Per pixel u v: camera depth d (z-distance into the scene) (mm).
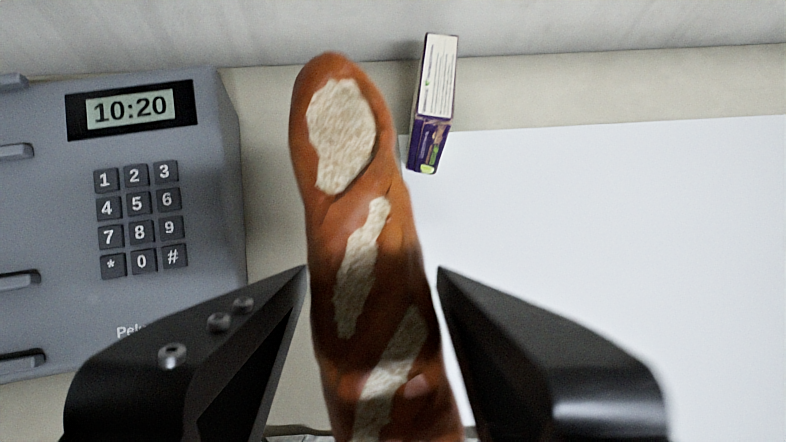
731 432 278
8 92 294
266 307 103
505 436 98
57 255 280
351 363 120
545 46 412
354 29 375
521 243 332
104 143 293
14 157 281
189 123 299
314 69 140
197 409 71
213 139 299
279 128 374
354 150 138
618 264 326
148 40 369
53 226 282
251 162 359
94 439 66
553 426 68
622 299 314
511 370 84
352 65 142
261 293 109
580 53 420
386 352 122
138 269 278
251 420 100
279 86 394
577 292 316
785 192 356
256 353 114
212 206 292
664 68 414
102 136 293
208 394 74
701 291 318
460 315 117
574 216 343
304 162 136
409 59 414
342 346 124
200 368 71
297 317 134
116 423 66
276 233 332
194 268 285
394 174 136
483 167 360
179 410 66
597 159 366
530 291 315
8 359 263
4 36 354
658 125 383
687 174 362
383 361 122
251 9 349
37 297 275
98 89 299
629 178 359
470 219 339
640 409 68
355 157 138
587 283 319
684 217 344
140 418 66
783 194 355
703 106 395
